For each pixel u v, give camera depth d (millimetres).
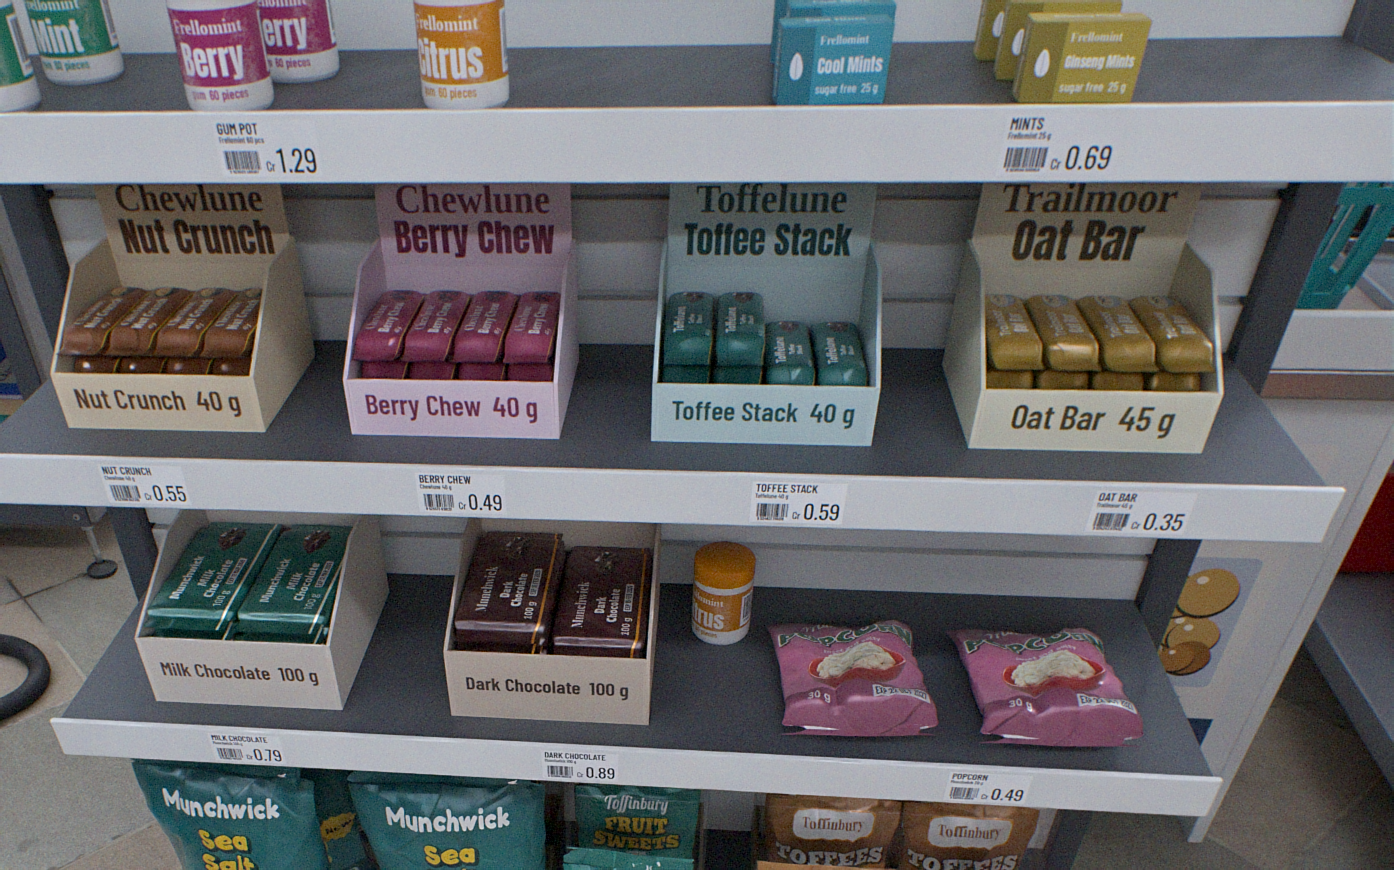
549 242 854
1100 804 881
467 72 651
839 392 769
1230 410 814
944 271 871
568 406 854
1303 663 1698
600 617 930
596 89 702
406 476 780
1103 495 731
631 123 636
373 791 1023
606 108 635
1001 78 684
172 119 662
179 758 963
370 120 650
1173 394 745
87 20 738
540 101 685
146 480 805
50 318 960
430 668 1000
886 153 632
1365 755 1547
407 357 795
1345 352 1003
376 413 818
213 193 858
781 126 629
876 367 768
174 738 948
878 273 784
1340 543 1145
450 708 958
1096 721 865
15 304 1660
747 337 775
